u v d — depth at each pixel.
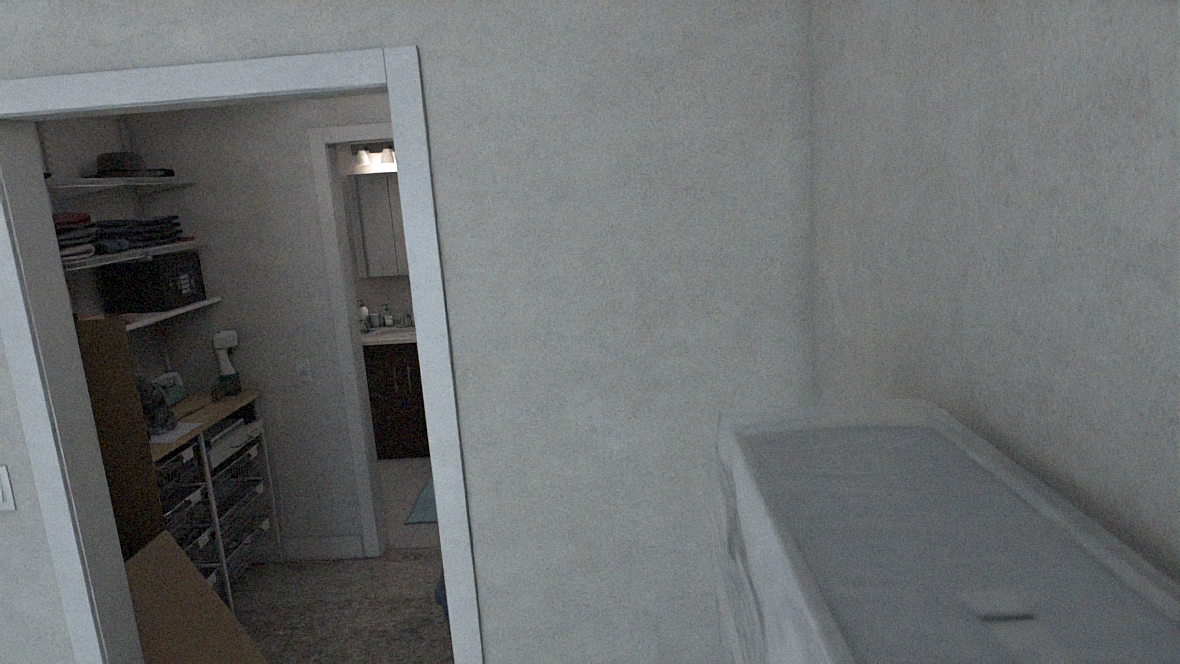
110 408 2.698
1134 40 0.609
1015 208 0.807
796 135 1.632
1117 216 0.643
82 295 3.261
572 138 1.654
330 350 3.778
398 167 1.669
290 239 3.675
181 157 3.619
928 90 1.010
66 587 1.916
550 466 1.808
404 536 4.191
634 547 1.840
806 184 1.651
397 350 5.163
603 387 1.763
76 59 1.667
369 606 3.517
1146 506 0.629
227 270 3.719
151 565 2.642
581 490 1.817
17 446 1.859
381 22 1.623
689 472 1.795
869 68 1.234
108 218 3.457
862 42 1.260
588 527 1.835
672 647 1.889
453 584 1.866
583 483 1.813
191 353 3.813
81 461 1.918
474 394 1.780
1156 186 0.594
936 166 0.999
